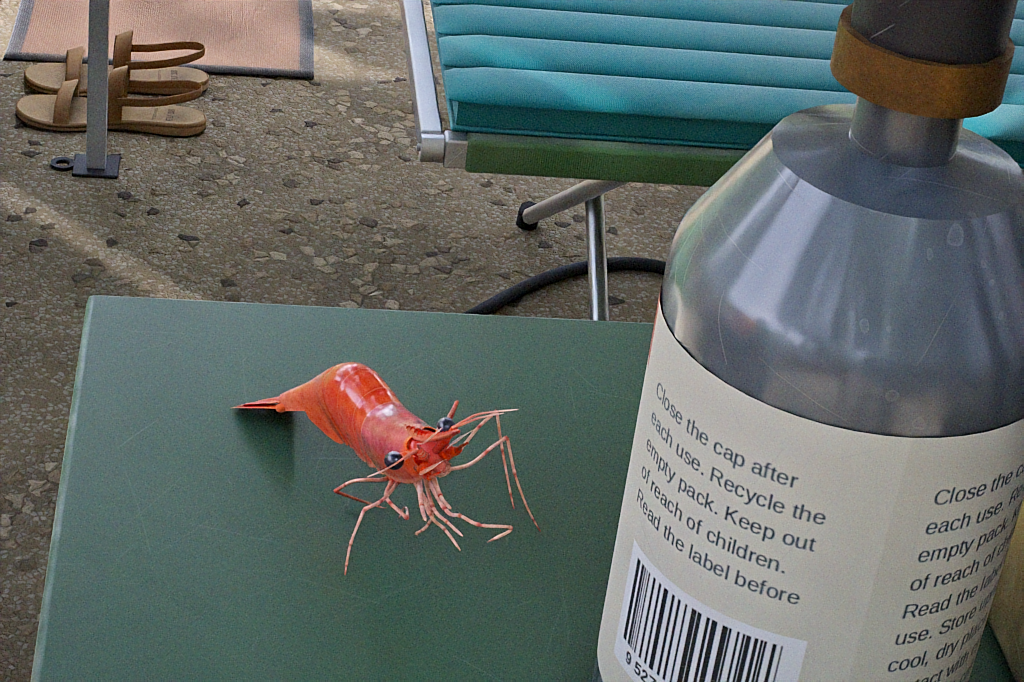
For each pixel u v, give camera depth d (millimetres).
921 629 497
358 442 628
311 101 3011
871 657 497
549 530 647
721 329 472
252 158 2834
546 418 701
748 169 484
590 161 2008
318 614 598
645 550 515
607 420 705
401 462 588
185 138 2859
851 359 457
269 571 612
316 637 589
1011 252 466
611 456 686
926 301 456
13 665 1896
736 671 504
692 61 2101
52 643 573
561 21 2150
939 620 499
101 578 600
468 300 2570
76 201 2667
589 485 670
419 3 2278
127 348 708
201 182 2756
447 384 712
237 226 2661
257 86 3033
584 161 2008
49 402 2268
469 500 655
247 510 637
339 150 2886
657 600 514
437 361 724
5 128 2820
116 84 2823
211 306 738
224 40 3145
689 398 486
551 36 2129
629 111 2001
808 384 461
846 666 497
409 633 596
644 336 756
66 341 2378
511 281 2624
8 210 2625
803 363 460
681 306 484
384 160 2876
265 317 736
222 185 2755
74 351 2362
